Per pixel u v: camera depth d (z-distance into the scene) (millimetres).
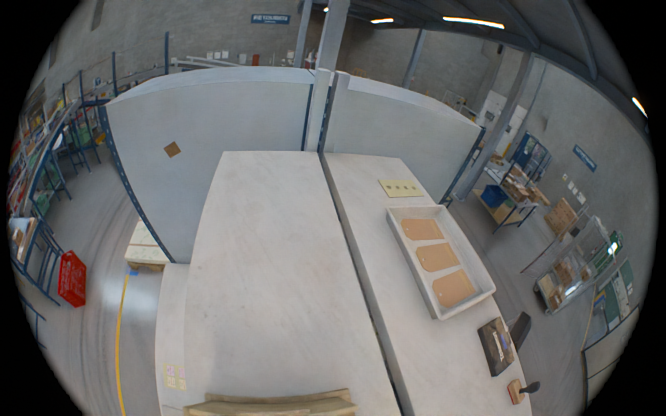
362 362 216
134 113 390
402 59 7279
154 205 659
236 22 4838
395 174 576
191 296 229
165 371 472
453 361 217
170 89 399
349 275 315
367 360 218
